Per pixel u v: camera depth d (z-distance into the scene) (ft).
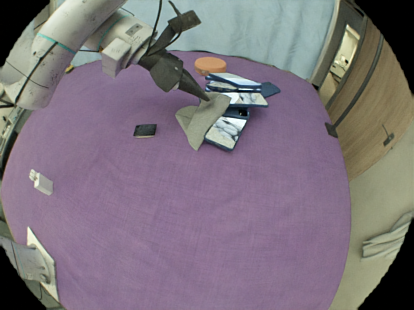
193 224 0.886
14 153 1.011
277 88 1.647
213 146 1.181
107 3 0.220
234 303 0.580
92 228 0.793
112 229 0.817
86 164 1.052
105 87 1.645
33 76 0.177
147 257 0.749
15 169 0.864
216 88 1.077
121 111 1.371
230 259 0.768
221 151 1.161
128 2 1.204
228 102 1.079
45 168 0.981
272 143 1.223
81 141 1.173
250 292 0.624
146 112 1.357
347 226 0.786
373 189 1.777
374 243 0.881
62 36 0.184
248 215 0.920
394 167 0.965
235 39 1.880
